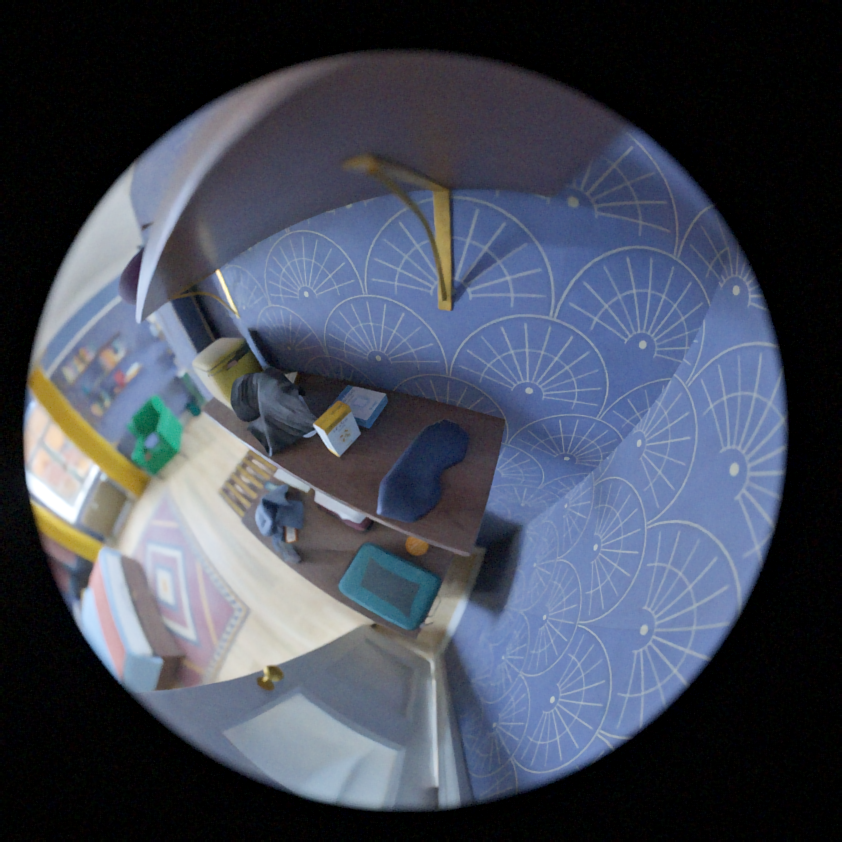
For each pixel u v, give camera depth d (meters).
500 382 0.315
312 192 0.095
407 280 0.251
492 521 0.756
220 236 0.103
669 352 0.132
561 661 0.154
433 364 0.346
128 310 1.062
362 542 0.673
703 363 0.085
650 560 0.119
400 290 0.266
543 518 0.531
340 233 0.219
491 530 0.842
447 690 0.402
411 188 0.136
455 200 0.147
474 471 0.309
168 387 2.097
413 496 0.286
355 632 0.830
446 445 0.332
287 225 0.201
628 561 0.157
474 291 0.228
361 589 0.521
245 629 0.913
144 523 1.389
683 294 0.078
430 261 0.218
